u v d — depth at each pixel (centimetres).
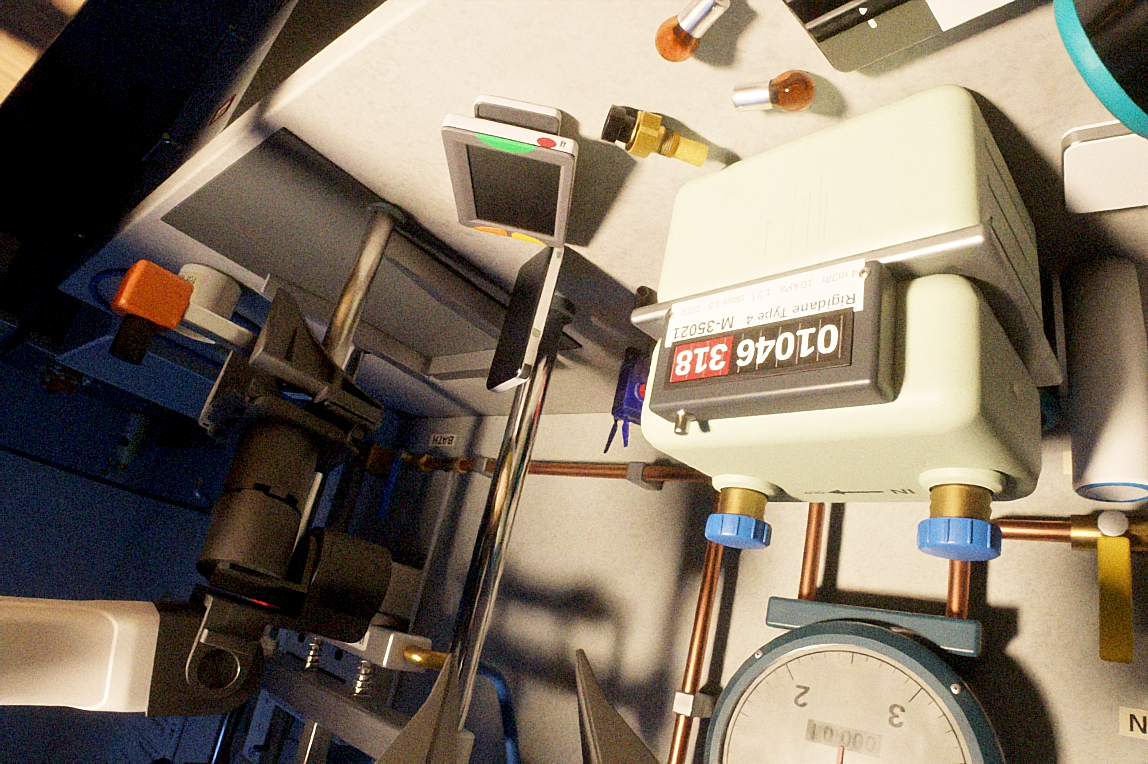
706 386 31.9
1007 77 30.2
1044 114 31.5
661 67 35.7
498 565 56.6
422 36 37.3
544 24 34.7
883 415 27.3
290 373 43.9
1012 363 29.3
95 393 202.2
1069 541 49.8
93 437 216.4
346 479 127.7
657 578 78.2
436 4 34.8
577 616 82.9
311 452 45.4
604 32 34.3
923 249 27.5
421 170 50.2
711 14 29.9
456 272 64.1
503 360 54.5
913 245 27.9
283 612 42.9
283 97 46.0
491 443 107.1
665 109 38.7
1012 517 56.9
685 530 78.7
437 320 76.4
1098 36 21.2
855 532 65.8
